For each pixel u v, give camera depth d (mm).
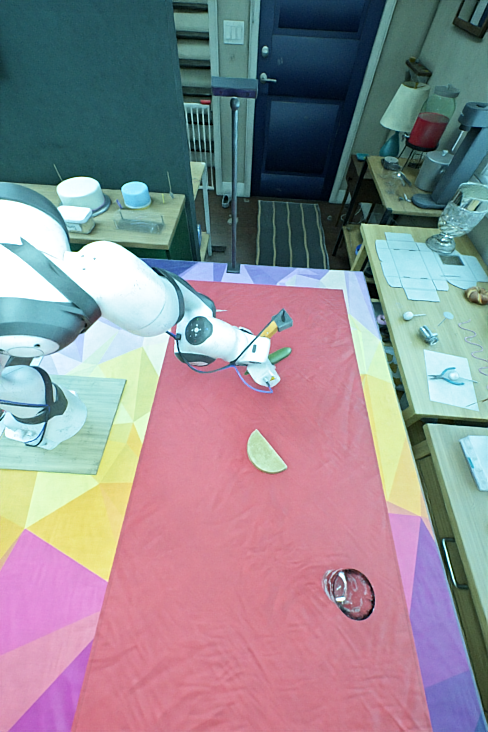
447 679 562
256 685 549
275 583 636
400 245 1468
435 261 1403
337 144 2714
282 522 702
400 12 2026
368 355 991
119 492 729
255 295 1136
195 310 671
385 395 906
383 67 2262
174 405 865
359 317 1089
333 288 1174
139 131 1275
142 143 1313
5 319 289
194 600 615
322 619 605
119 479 746
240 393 894
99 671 553
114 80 1136
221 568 648
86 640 577
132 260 376
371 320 1082
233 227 1048
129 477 749
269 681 552
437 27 1977
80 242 1279
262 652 574
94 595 616
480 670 681
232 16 2098
